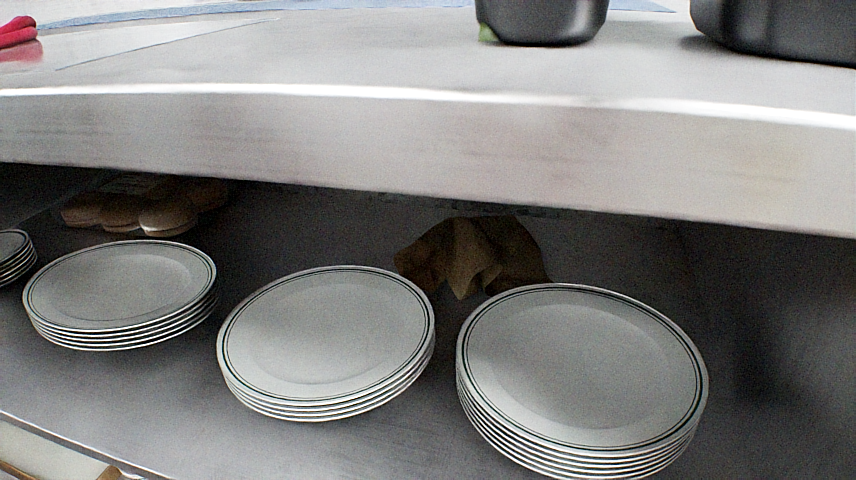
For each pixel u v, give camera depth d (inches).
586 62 7.90
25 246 31.54
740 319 21.79
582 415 18.72
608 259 32.08
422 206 39.87
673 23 14.23
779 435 16.40
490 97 6.21
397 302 25.83
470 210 38.98
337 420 21.10
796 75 7.30
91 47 13.21
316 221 37.92
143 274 28.87
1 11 41.33
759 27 8.18
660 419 17.83
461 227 28.90
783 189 5.73
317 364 22.40
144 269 29.37
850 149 5.28
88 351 25.05
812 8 7.68
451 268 28.82
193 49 11.05
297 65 8.25
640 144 5.97
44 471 32.87
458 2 22.62
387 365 21.63
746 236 22.22
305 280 27.61
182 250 30.06
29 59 12.20
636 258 32.10
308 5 23.95
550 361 21.36
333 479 18.57
